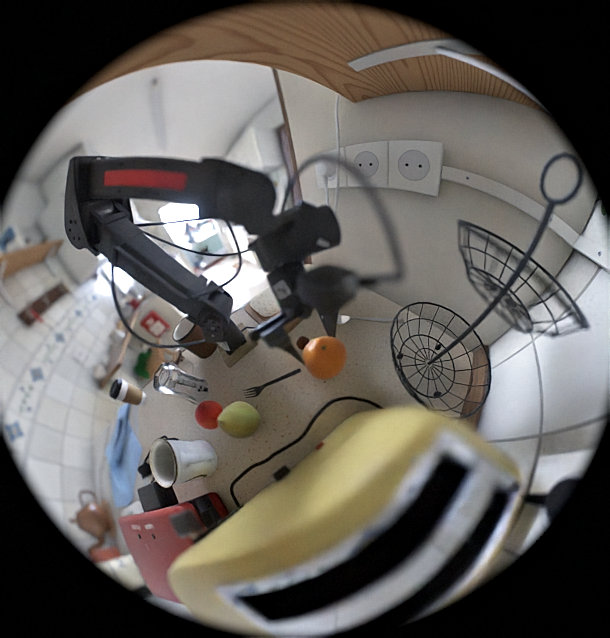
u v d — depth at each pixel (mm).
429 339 233
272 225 119
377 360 234
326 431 173
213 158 59
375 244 266
